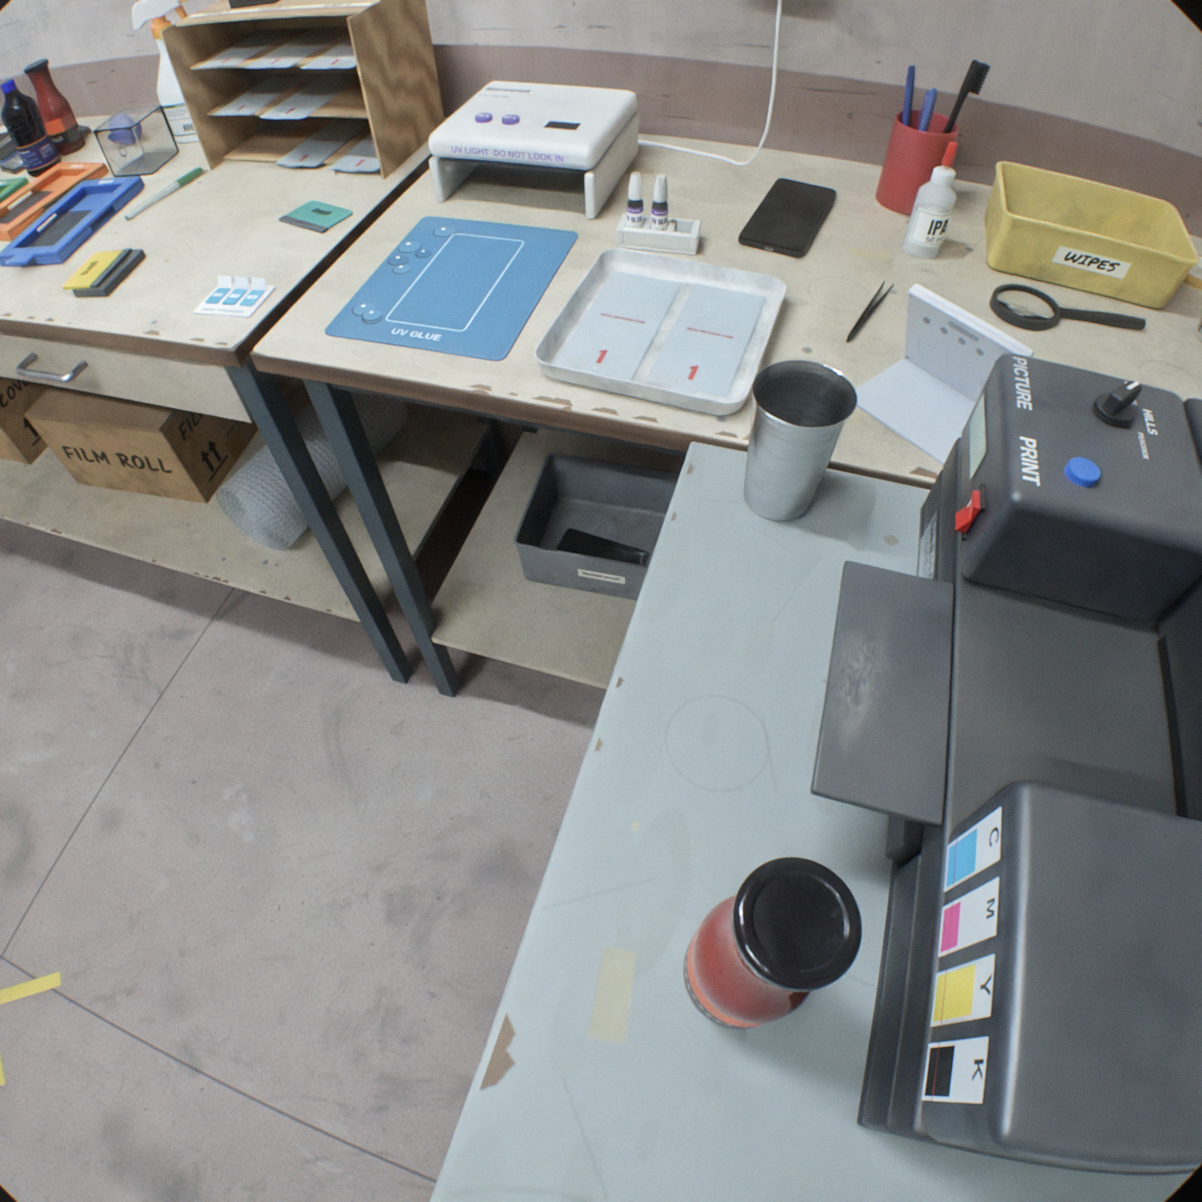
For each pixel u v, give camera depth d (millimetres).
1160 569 351
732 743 448
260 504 1179
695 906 394
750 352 668
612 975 374
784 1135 328
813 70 847
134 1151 929
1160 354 670
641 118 964
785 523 550
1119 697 365
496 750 1299
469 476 1699
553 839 1205
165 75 954
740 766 440
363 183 907
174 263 814
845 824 417
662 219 759
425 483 1386
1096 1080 205
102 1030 1029
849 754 353
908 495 564
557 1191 317
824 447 482
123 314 756
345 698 1368
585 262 771
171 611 1497
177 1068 1002
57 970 1080
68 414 1250
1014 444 373
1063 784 339
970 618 397
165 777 1281
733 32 839
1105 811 257
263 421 835
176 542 1319
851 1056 347
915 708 366
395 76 863
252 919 1136
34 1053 1001
